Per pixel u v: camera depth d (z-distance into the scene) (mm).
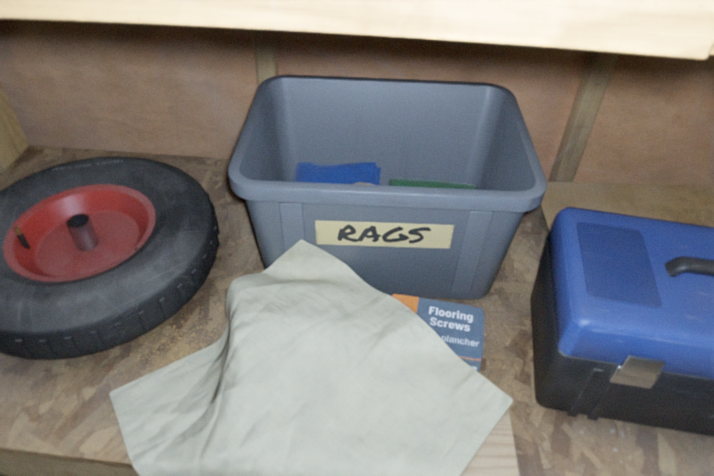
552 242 694
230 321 683
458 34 241
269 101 833
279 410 623
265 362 640
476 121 881
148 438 629
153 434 633
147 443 624
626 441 642
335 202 648
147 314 696
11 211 793
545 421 660
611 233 649
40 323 646
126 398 667
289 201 649
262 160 785
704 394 586
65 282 696
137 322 691
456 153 920
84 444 622
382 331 657
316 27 244
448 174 947
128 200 846
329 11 239
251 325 655
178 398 669
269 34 946
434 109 870
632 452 631
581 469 615
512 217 674
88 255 783
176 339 737
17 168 1021
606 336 554
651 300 571
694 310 564
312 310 675
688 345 541
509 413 647
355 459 595
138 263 710
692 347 541
